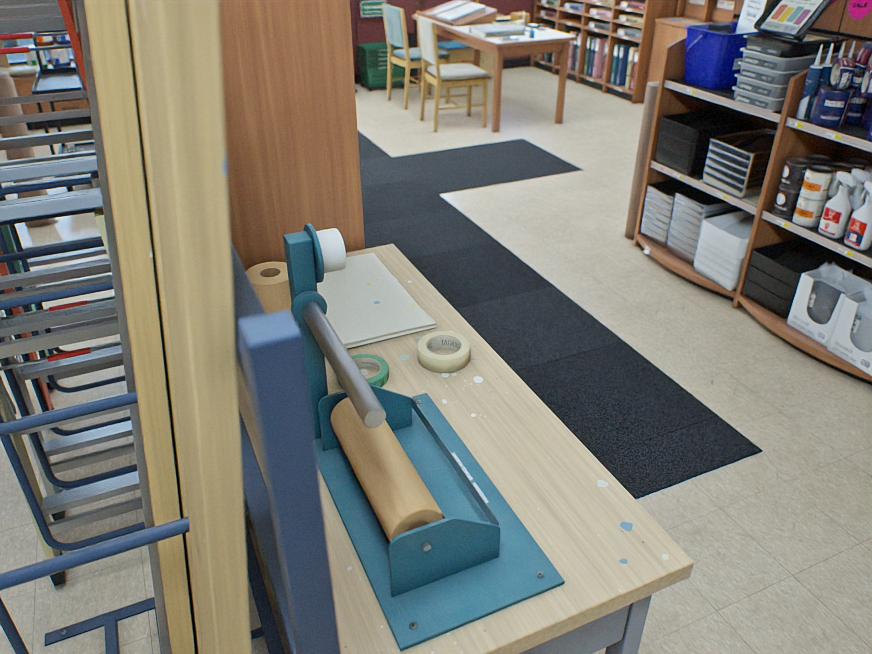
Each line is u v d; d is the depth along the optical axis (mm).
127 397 1281
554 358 3161
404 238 4272
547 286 3744
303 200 1949
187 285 552
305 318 1143
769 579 2144
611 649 1243
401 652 965
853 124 2944
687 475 2521
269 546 972
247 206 1890
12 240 2557
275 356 509
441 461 1280
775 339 3306
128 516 2365
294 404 537
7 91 4073
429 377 1517
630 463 2575
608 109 6878
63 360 2107
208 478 651
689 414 2818
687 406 2862
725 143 3522
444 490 1217
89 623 2010
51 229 4408
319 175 1934
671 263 3792
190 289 555
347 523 1153
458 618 1001
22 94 6064
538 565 1080
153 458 1020
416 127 6348
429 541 1004
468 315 3486
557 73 8183
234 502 678
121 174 816
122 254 861
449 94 7041
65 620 2025
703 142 3587
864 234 2859
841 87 2828
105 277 1949
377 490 1062
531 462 1289
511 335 3327
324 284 1863
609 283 3785
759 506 2401
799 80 2968
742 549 2243
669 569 1083
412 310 1746
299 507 591
